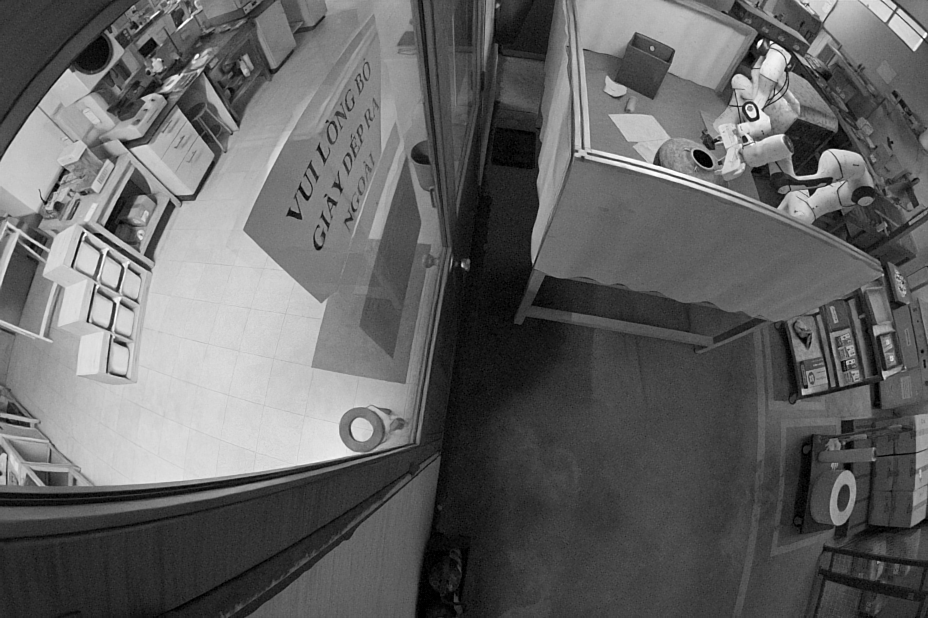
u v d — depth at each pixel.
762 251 0.831
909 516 0.926
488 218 2.259
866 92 1.817
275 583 0.196
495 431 1.835
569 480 1.747
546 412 1.869
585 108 0.794
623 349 1.984
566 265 1.175
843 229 2.410
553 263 1.200
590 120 1.573
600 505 1.696
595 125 1.561
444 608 1.187
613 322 1.802
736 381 1.912
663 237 0.931
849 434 1.316
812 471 1.541
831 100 2.074
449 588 1.166
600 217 0.893
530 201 2.310
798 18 2.495
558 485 1.739
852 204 0.796
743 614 1.366
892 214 1.694
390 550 0.624
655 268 1.087
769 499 1.638
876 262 0.688
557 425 1.845
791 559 1.462
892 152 1.554
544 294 2.090
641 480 1.735
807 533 1.513
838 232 2.388
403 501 0.741
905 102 1.284
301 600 0.228
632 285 1.243
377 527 0.508
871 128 1.847
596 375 1.934
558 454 1.794
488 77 1.662
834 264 0.749
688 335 1.781
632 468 1.760
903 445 1.214
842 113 1.972
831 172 0.718
